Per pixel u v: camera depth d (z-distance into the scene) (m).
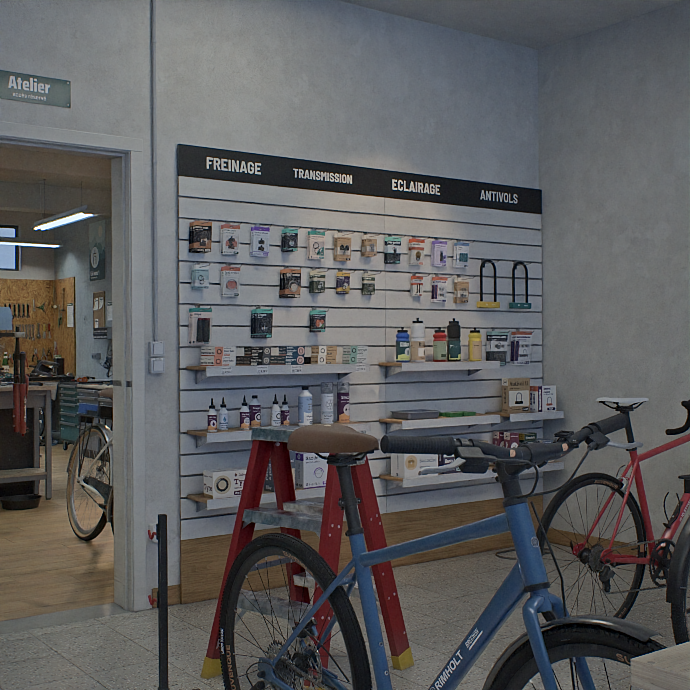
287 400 4.891
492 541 5.712
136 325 4.444
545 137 5.945
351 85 5.166
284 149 4.922
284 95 4.923
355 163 5.180
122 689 3.427
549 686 1.760
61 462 10.282
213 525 4.647
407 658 3.639
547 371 5.943
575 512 5.772
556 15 5.372
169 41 4.556
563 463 5.771
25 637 4.053
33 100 4.182
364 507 3.513
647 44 5.341
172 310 4.561
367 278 5.139
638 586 4.101
